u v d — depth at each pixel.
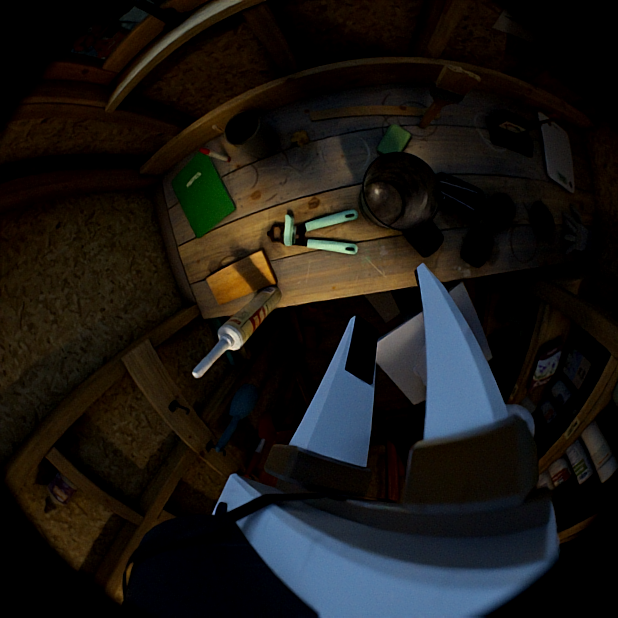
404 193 0.336
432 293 0.054
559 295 0.283
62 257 0.207
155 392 0.366
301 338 1.543
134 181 0.356
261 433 0.683
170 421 0.380
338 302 1.409
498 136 0.223
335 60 0.231
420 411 1.405
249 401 0.625
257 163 0.392
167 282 0.541
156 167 0.379
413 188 0.277
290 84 0.247
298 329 1.516
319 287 0.486
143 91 0.148
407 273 0.429
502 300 0.686
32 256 0.125
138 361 0.343
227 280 0.509
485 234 0.319
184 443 0.432
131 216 0.403
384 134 0.316
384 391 1.656
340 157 0.358
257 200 0.429
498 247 0.347
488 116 0.208
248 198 0.430
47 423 0.093
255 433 0.833
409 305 0.795
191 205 0.448
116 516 0.133
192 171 0.409
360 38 0.153
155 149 0.375
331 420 0.062
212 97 0.277
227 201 0.430
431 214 0.214
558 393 0.353
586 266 0.260
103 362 0.298
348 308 1.412
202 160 0.393
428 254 0.382
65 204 0.190
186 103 0.257
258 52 0.175
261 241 0.468
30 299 0.126
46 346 0.157
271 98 0.284
